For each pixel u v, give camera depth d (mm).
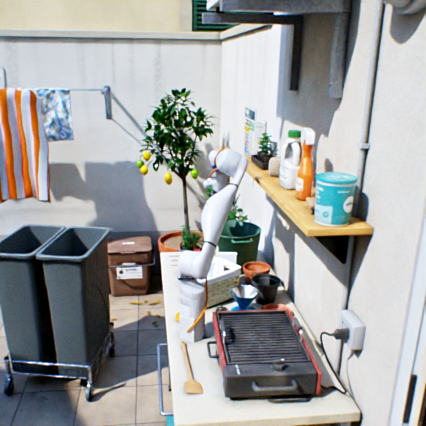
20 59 3772
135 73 3898
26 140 3530
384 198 1287
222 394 1512
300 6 1438
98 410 2729
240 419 1407
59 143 4017
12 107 3462
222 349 1577
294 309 2043
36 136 3510
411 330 1186
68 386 2929
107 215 4267
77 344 2737
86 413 2705
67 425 2614
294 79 1975
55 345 2769
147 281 4047
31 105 3460
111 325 3185
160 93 3971
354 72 1449
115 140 4058
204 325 1813
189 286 1747
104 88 3906
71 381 2976
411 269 1164
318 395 1512
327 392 1526
